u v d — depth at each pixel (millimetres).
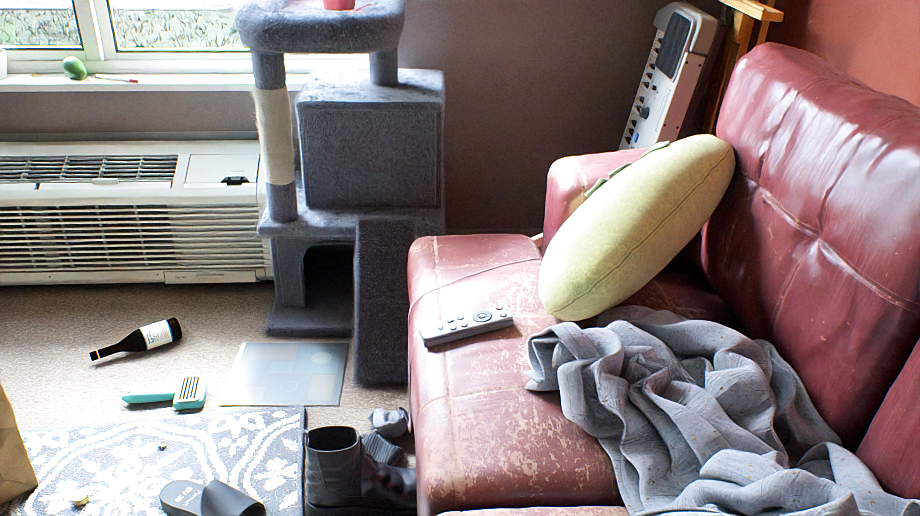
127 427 1746
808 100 1198
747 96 1378
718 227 1395
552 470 1059
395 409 1838
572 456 1081
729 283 1353
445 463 1076
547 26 2233
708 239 1447
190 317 2178
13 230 2148
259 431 1747
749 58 1413
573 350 1103
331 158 1992
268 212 2025
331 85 2039
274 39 1671
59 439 1709
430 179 2027
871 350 1000
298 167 2314
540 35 2244
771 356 1180
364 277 1918
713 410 1022
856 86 1215
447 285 1492
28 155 2192
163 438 1723
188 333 2107
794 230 1162
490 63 2273
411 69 2211
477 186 2462
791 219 1171
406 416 1749
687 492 909
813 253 1122
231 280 2279
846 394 1036
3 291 2285
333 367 1977
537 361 1202
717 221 1410
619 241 1220
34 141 2278
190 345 2057
